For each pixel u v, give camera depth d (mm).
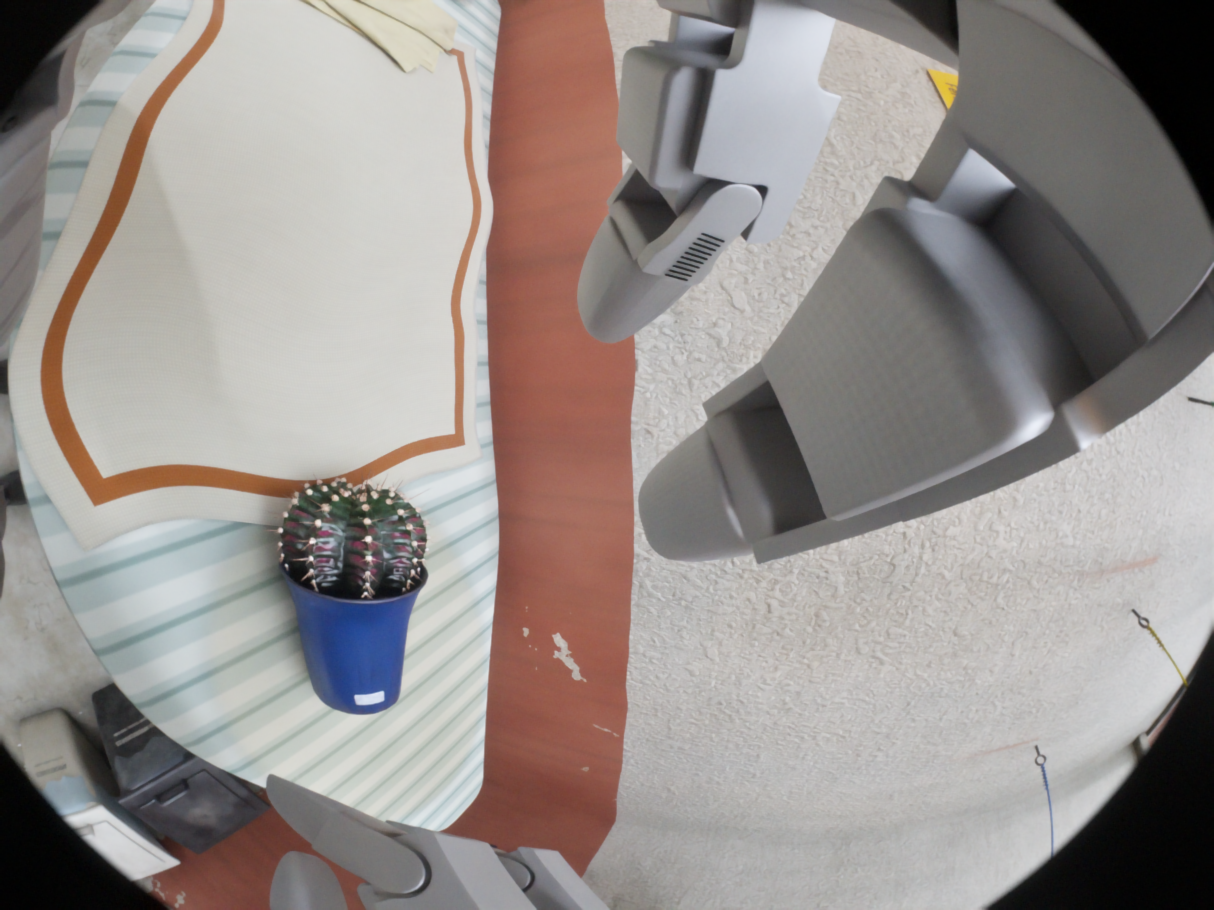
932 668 266
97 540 87
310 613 154
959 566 252
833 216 255
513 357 388
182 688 107
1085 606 169
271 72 117
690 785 411
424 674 283
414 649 276
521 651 462
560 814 520
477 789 327
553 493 398
